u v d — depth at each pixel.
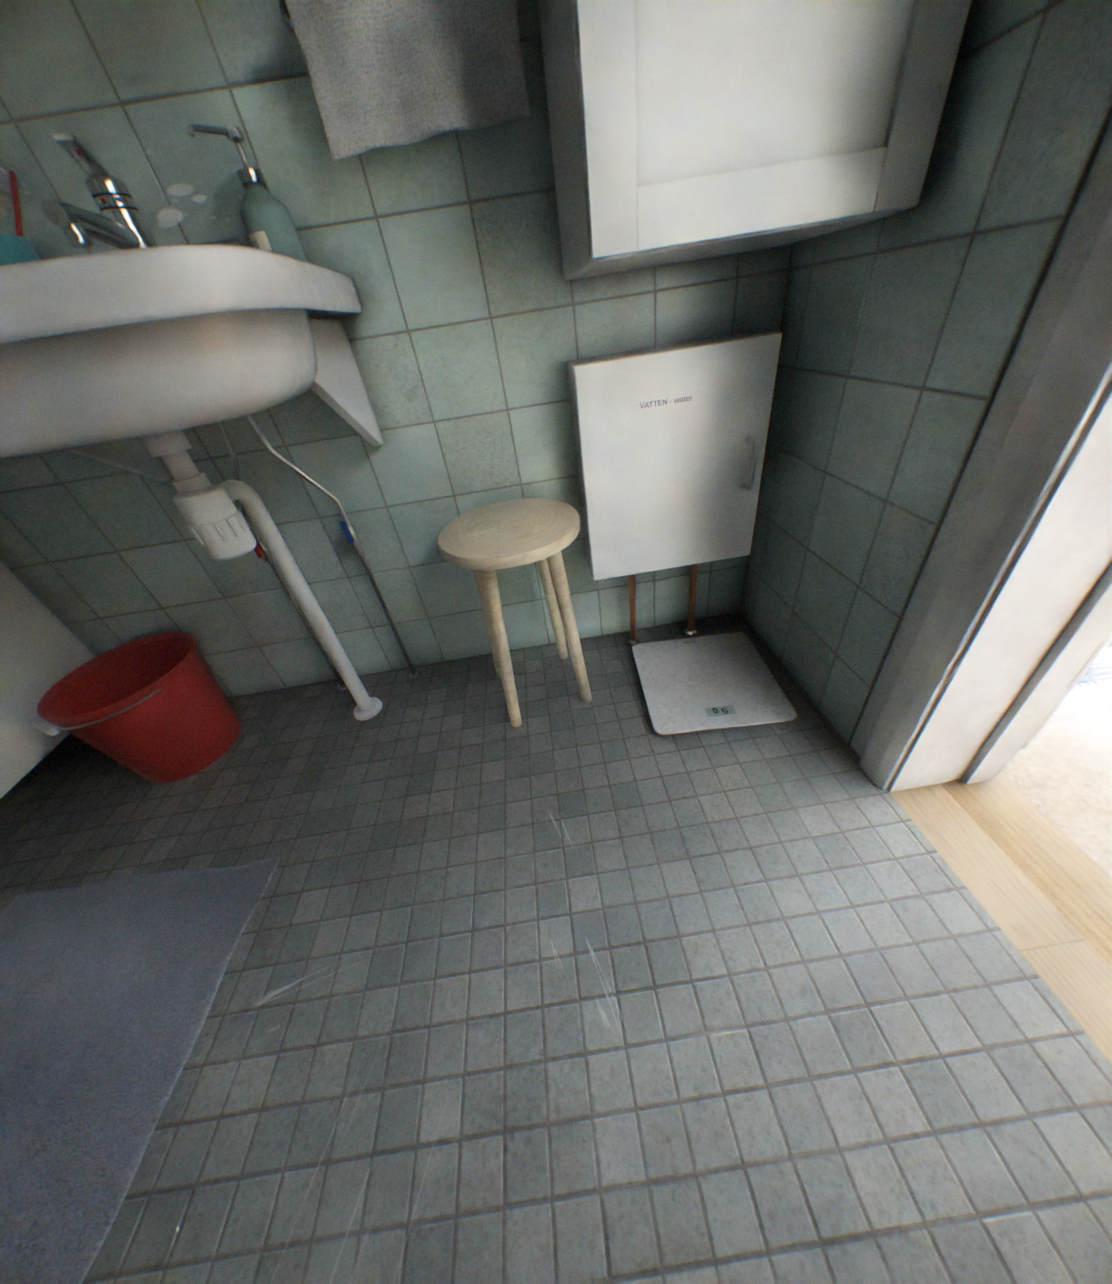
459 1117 0.508
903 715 0.675
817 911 0.625
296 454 0.869
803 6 0.420
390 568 1.032
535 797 0.835
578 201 0.528
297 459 0.875
